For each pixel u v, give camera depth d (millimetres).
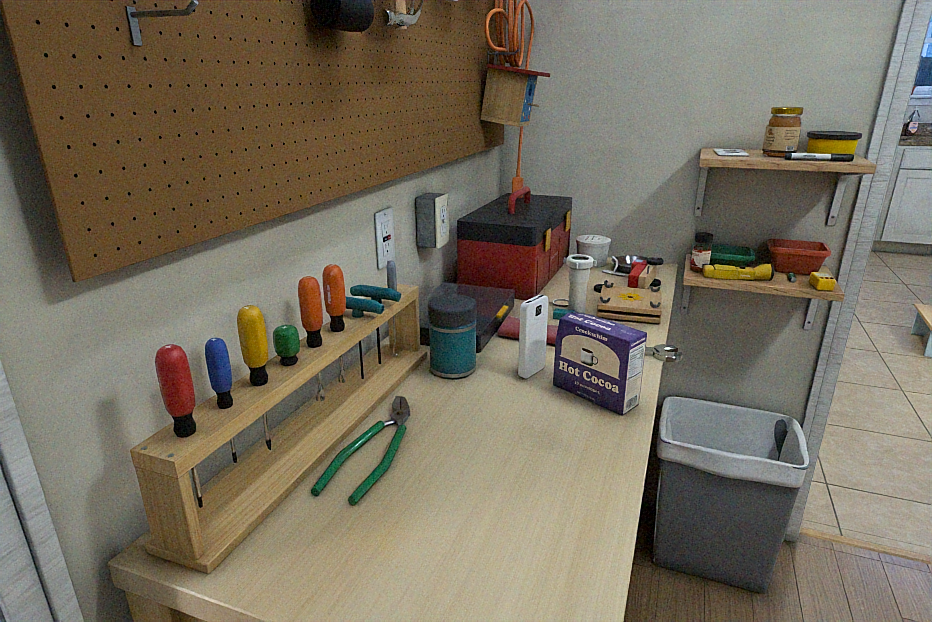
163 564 652
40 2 499
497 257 1409
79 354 609
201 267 748
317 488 753
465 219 1429
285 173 822
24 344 557
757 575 1696
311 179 879
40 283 563
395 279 1046
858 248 1558
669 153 1649
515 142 1792
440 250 1472
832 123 1492
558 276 1591
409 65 1122
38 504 573
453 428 902
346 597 609
